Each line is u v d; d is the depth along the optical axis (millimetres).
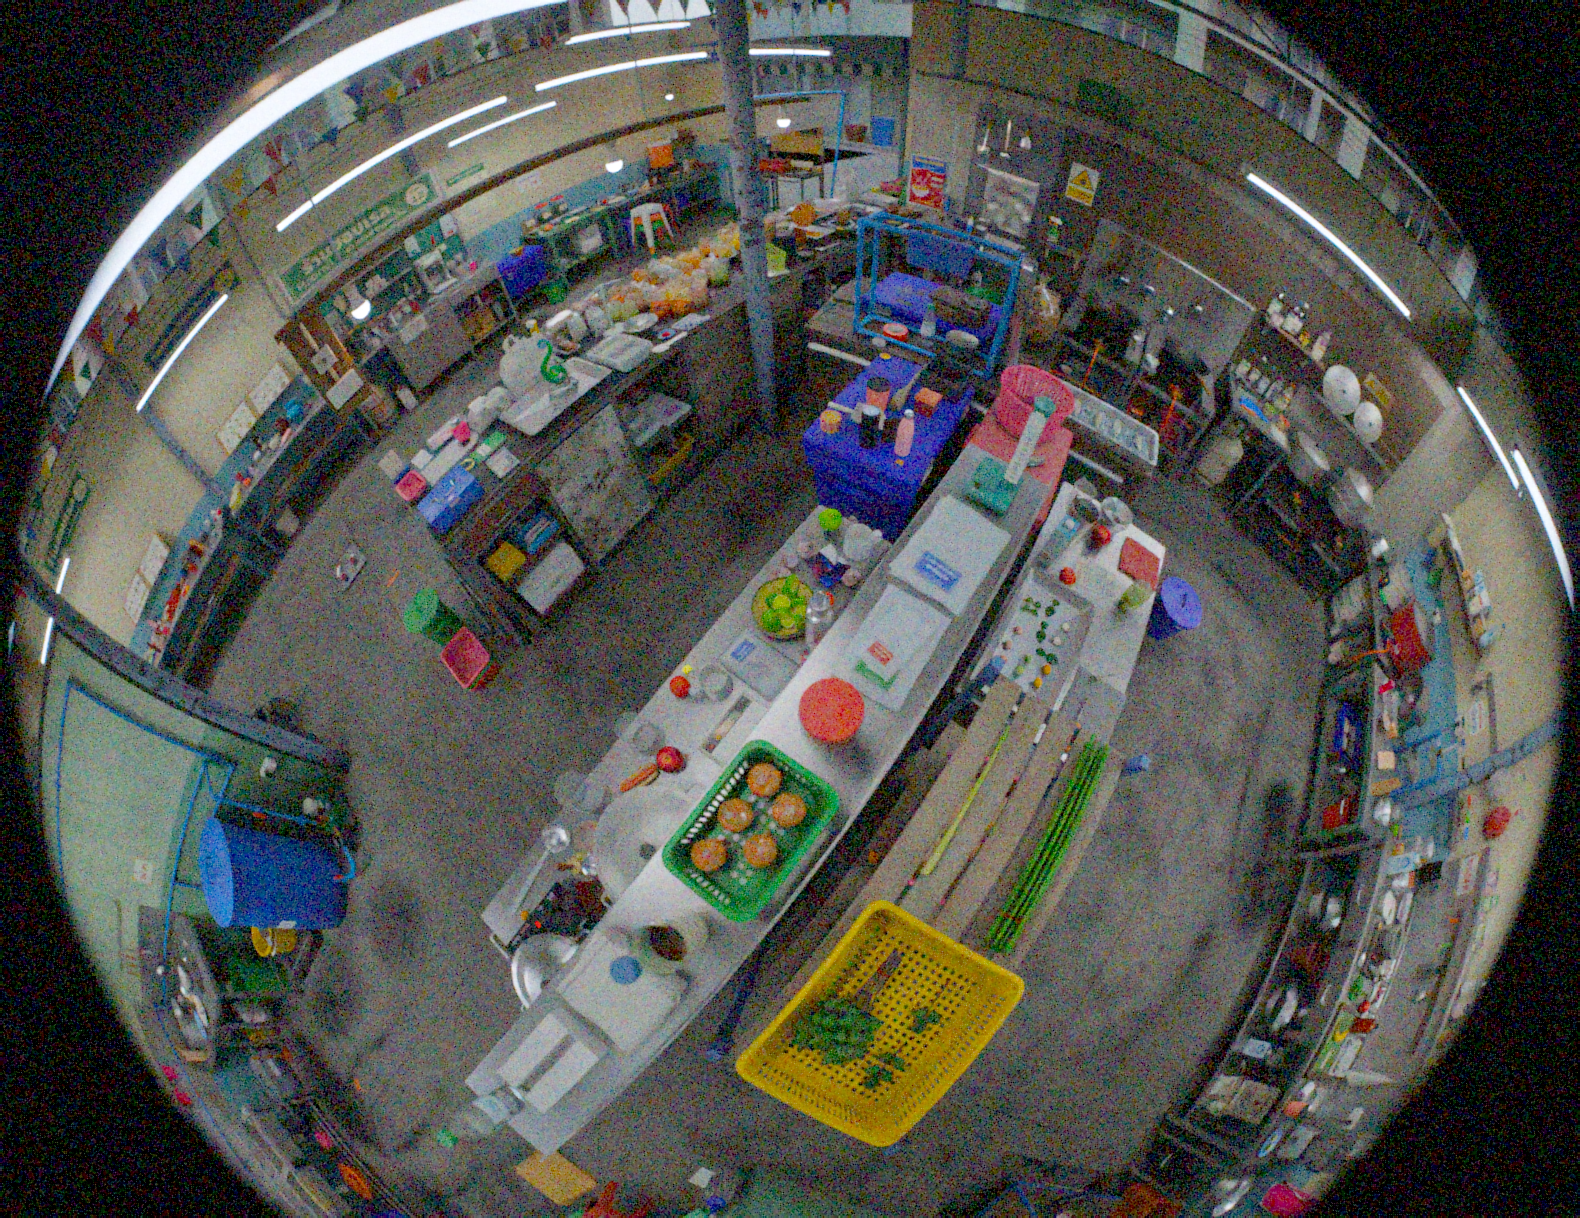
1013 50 1637
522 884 1169
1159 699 2106
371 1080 1179
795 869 697
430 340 3193
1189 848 1757
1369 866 903
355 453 3376
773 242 2398
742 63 924
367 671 2352
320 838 1874
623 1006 555
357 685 2312
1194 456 2722
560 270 3902
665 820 1046
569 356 2011
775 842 683
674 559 2561
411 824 1960
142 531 1334
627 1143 1276
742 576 2498
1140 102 1434
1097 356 2466
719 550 2572
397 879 1822
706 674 1403
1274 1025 979
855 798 741
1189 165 1225
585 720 2202
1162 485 2727
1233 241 1439
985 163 2176
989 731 853
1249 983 1322
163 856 685
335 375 896
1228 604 2317
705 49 1270
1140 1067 1268
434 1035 1443
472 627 2445
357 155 1429
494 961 1682
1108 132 1413
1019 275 1519
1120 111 1298
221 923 803
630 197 3957
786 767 767
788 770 732
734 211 4977
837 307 2215
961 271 1513
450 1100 1252
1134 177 1589
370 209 1977
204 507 2066
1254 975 1336
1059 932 1684
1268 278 1429
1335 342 1293
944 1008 644
